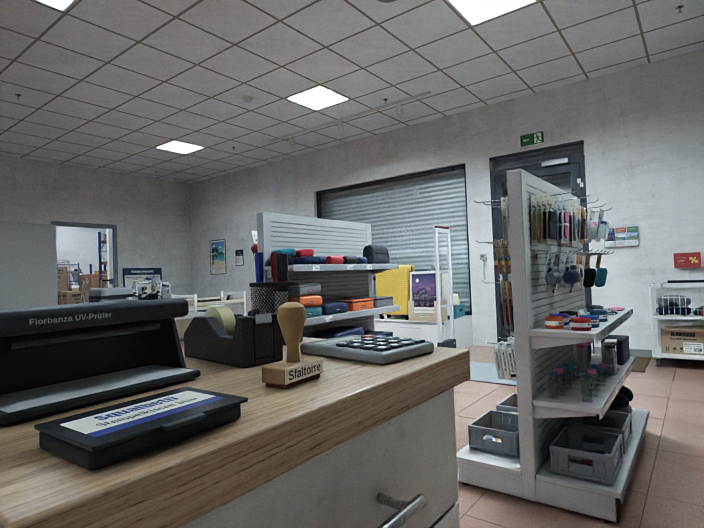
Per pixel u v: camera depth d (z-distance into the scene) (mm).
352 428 398
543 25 4111
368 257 3650
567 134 5458
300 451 347
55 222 8041
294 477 368
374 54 4532
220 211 9535
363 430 411
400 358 538
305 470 378
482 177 6098
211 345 581
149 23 3836
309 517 379
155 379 445
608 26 4171
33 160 7816
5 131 6342
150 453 279
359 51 4459
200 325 600
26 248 7590
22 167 7683
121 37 4037
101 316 418
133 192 9180
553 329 1996
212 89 5215
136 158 7984
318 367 466
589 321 1917
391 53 4525
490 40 4343
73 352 455
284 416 343
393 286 6034
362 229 3913
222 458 291
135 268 9078
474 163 6165
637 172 5027
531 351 2005
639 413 2718
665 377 4059
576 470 1922
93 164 8272
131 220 9122
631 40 4450
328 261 3242
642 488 2075
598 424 2442
